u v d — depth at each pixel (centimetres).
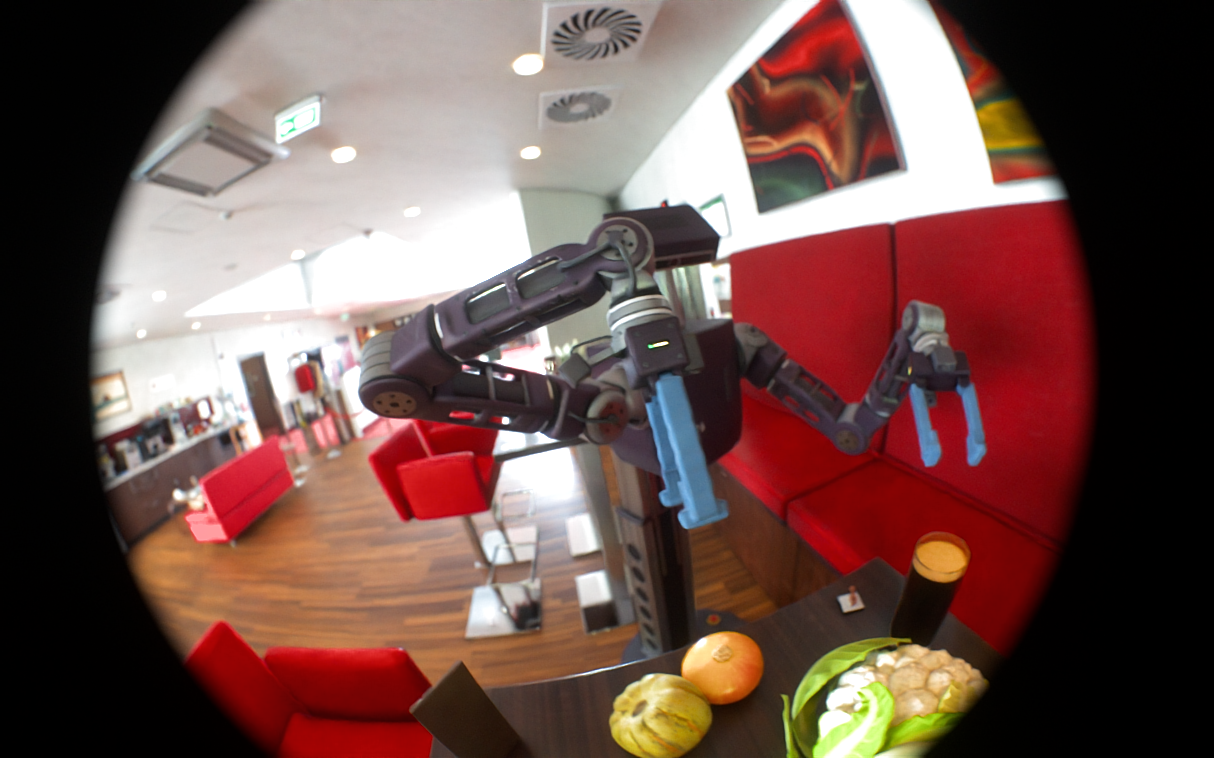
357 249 707.4
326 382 537.5
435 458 134.8
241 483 274.8
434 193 316.0
